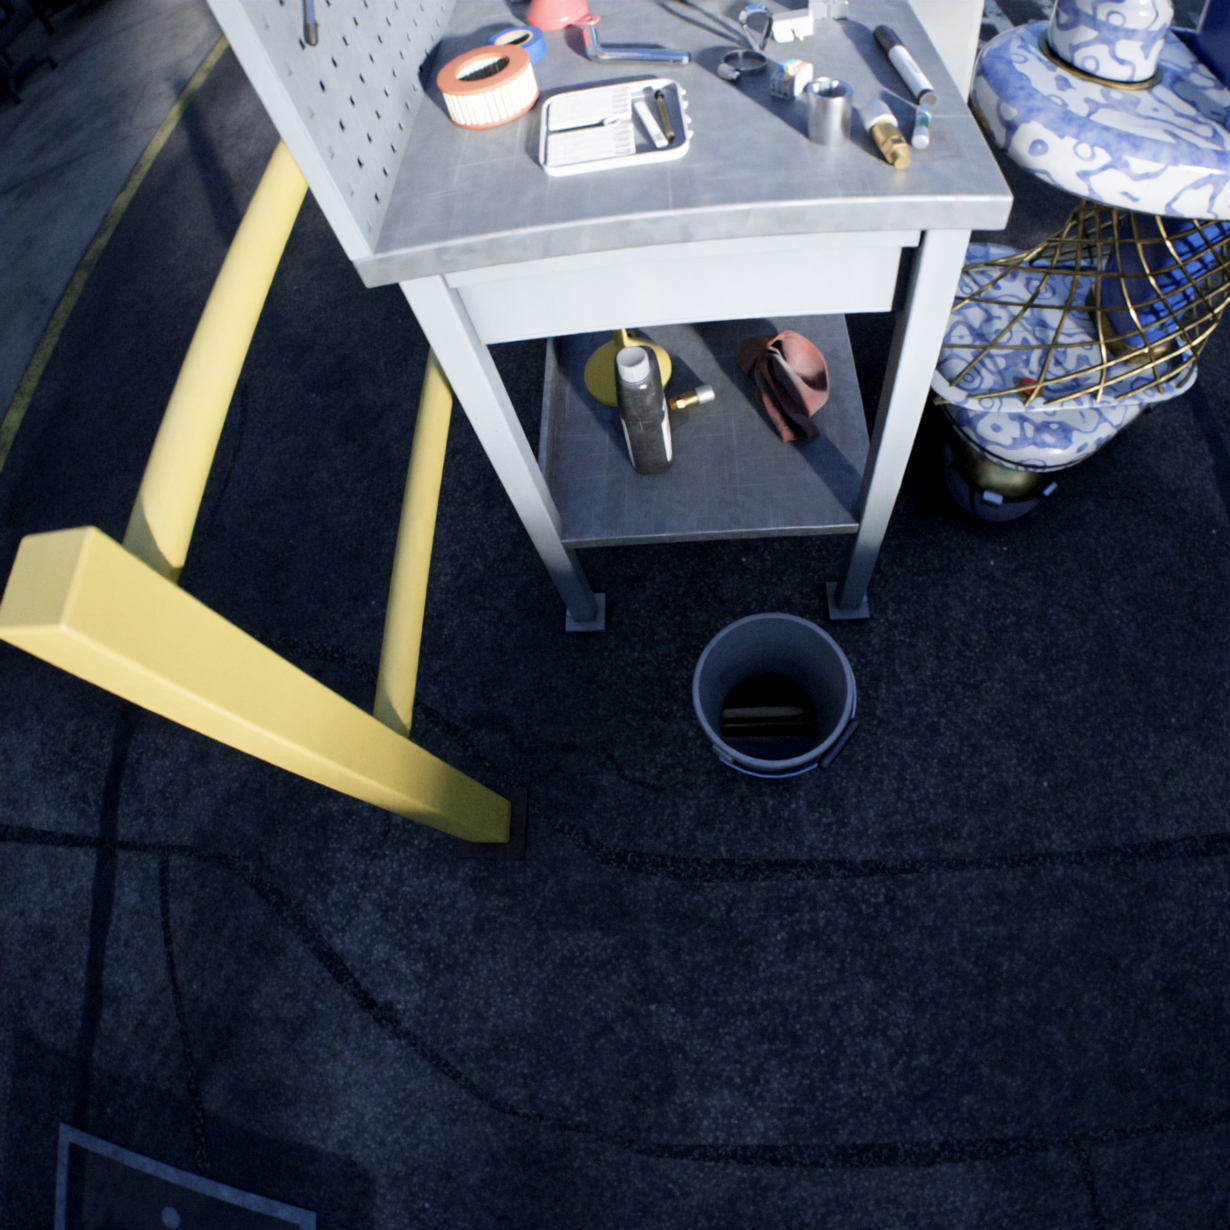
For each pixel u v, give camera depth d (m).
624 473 1.125
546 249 0.586
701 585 1.361
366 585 1.493
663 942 1.136
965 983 1.022
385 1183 1.050
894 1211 0.909
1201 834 1.021
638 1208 0.980
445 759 1.319
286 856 1.300
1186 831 1.029
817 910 1.111
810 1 0.621
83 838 1.390
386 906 1.235
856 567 1.132
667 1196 0.981
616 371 0.958
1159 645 1.153
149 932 1.289
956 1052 0.985
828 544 1.346
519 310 0.709
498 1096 1.082
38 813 1.435
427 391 1.073
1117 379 1.035
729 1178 0.977
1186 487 1.249
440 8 0.734
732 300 0.686
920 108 0.538
